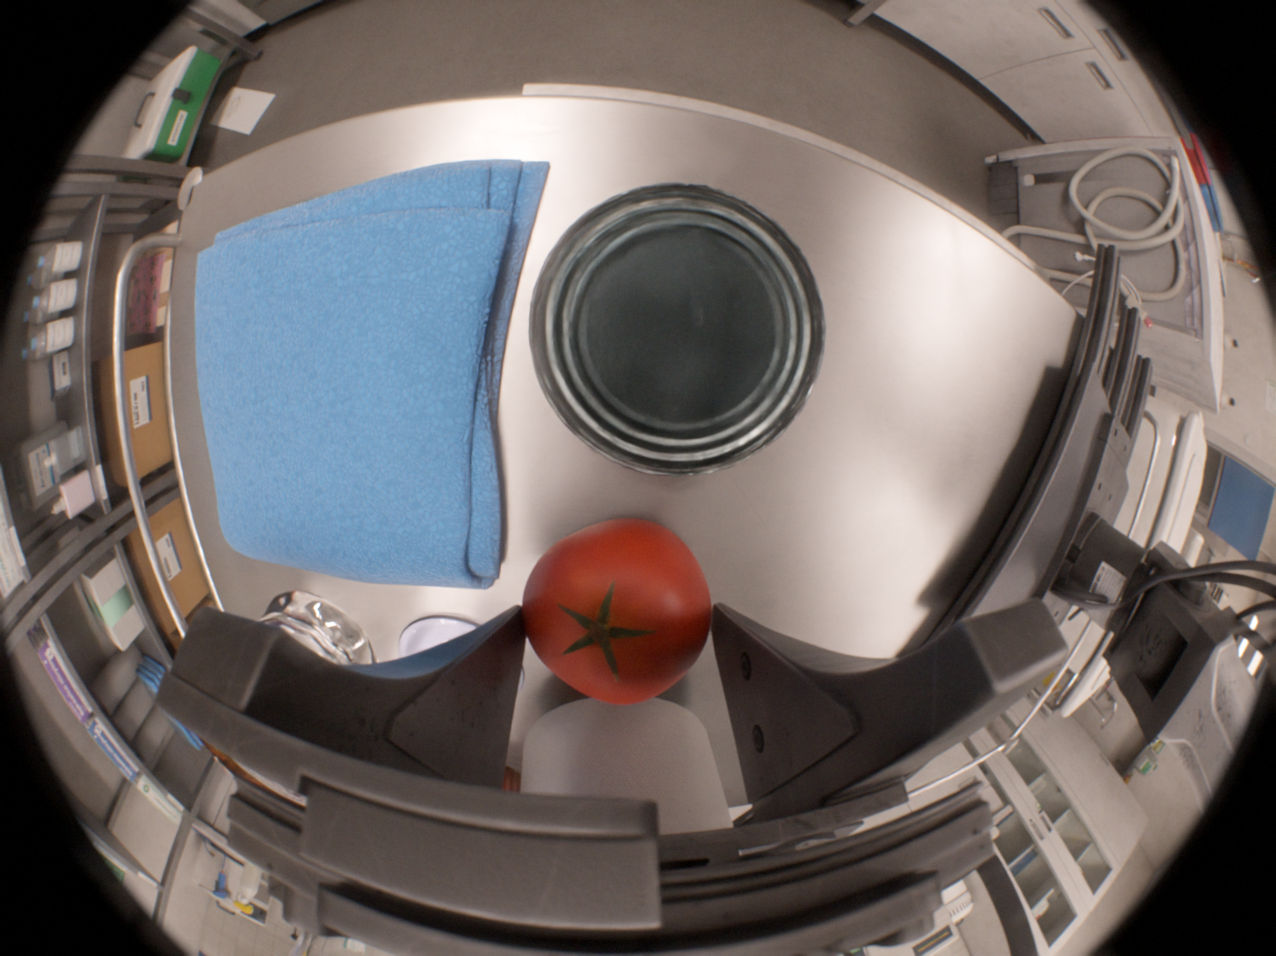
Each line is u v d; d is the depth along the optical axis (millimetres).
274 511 135
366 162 103
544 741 161
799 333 117
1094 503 164
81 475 309
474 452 141
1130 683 87
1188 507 193
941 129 750
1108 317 133
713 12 605
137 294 496
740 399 123
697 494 166
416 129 101
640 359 116
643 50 660
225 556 151
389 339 122
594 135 113
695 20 619
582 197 122
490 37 589
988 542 201
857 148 794
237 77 365
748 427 126
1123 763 853
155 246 71
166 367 132
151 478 726
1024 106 530
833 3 559
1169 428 186
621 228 102
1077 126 401
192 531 173
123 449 81
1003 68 420
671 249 106
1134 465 249
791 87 719
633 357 116
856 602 199
